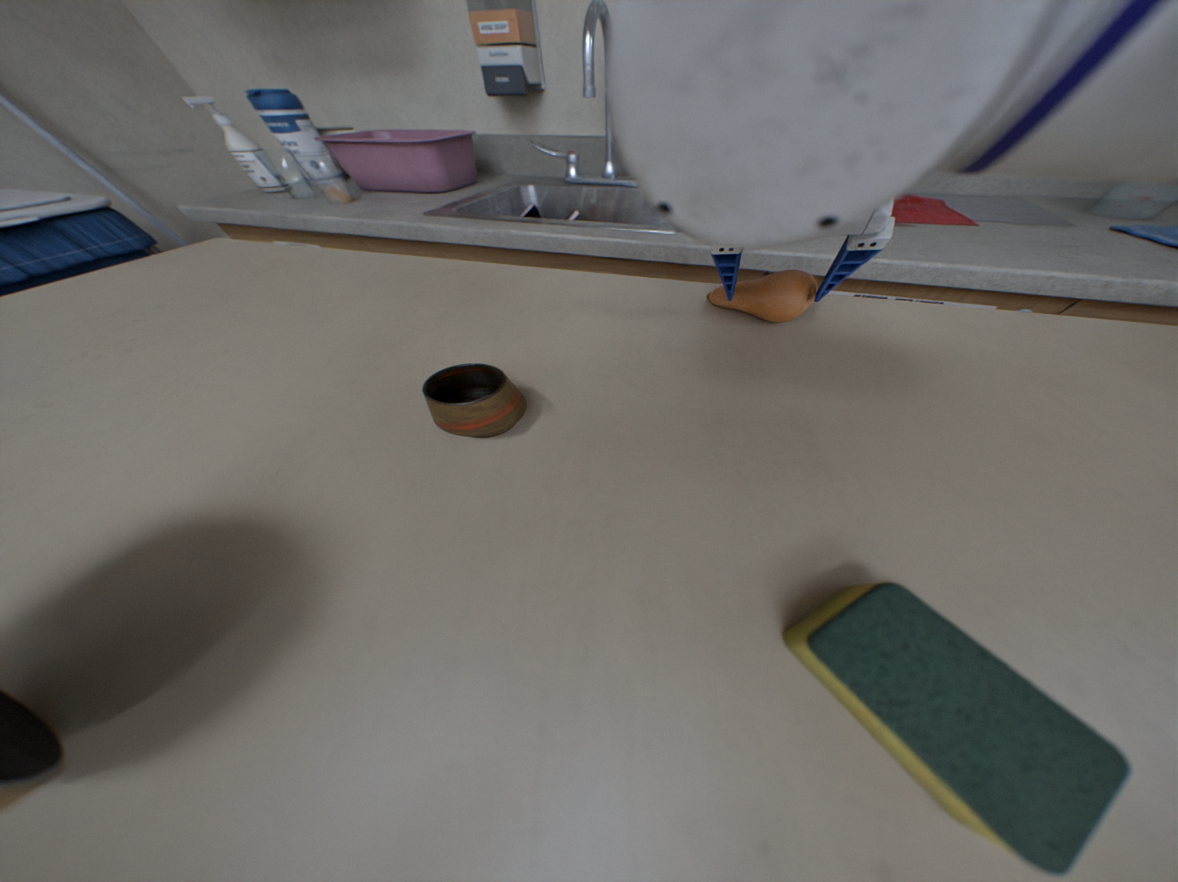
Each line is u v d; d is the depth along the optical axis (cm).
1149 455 25.1
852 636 14.6
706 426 27.7
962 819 12.2
